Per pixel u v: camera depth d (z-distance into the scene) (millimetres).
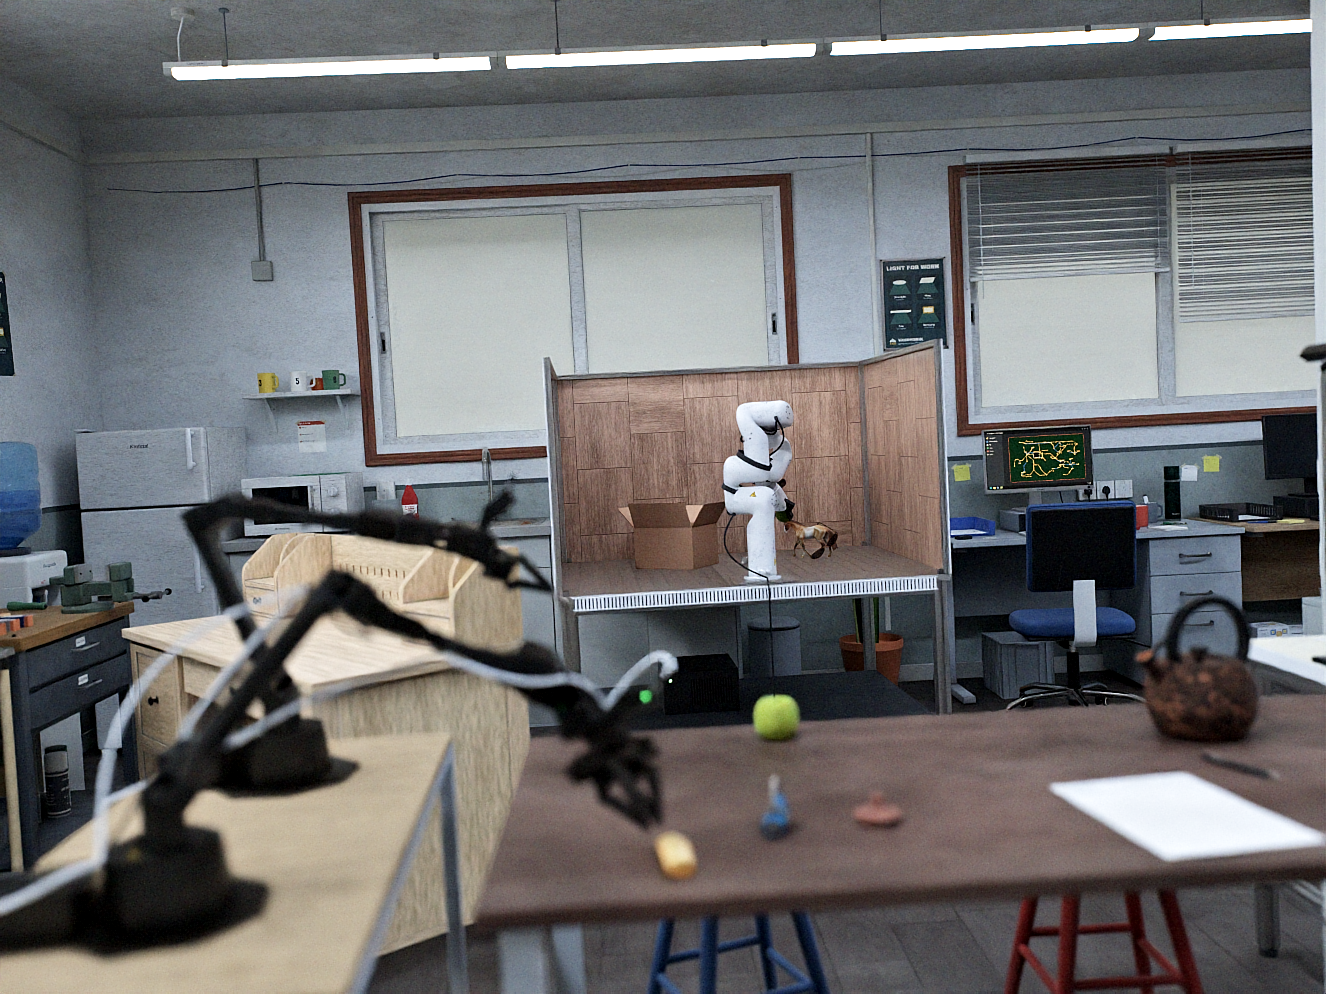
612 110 5769
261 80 5209
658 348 5858
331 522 1834
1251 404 5948
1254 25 4473
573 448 5025
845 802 1708
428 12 4492
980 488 5919
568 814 1718
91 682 3839
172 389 5760
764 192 5815
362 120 5730
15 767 3361
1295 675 2590
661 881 1442
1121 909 3096
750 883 1421
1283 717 2062
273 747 1805
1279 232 5936
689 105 5780
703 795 1775
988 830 1564
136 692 1359
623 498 5050
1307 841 1473
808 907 1388
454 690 2972
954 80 5736
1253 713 1918
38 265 5209
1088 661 5967
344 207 5747
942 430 4005
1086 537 4730
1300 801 1624
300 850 1528
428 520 1861
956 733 2056
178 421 5768
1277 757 1830
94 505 5177
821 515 5116
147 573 5199
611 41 4915
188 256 5733
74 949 1252
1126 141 5862
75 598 3912
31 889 1289
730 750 2018
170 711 3495
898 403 4560
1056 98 5840
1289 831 1511
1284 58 5696
